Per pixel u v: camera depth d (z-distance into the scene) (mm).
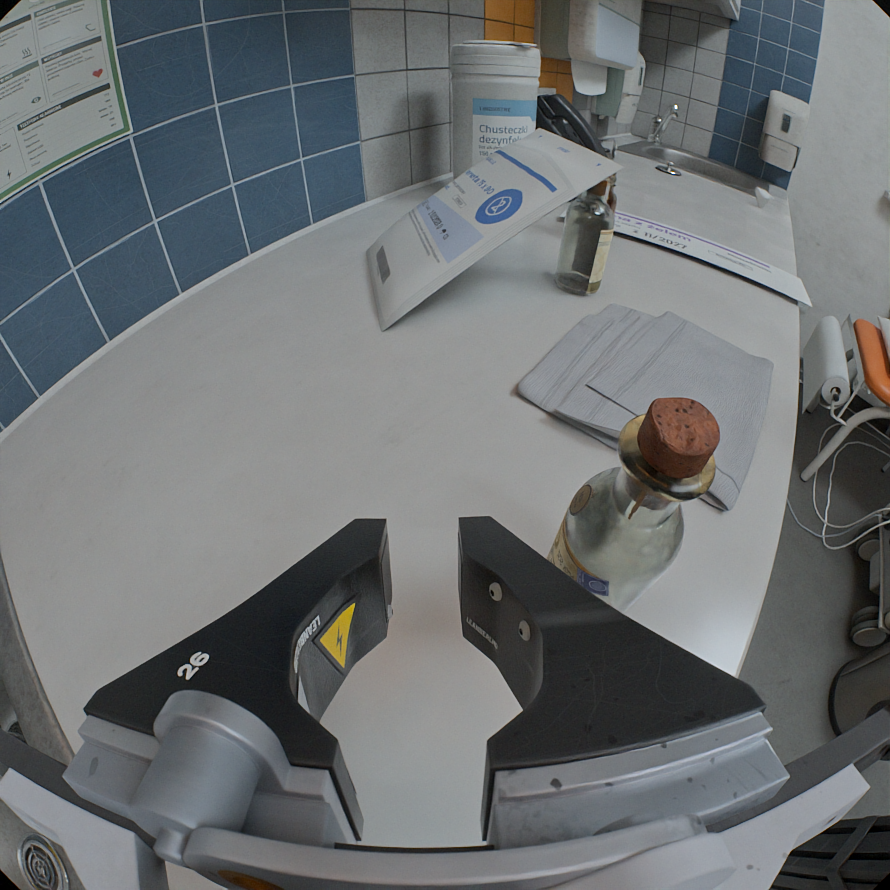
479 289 398
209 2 227
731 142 994
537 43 606
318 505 246
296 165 444
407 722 170
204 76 285
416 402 300
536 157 328
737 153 1007
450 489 253
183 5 210
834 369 1026
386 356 333
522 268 428
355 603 93
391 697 178
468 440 277
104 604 197
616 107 870
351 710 173
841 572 1035
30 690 149
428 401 300
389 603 113
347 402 301
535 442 275
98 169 261
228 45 279
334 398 304
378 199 580
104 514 238
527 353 334
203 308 400
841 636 895
